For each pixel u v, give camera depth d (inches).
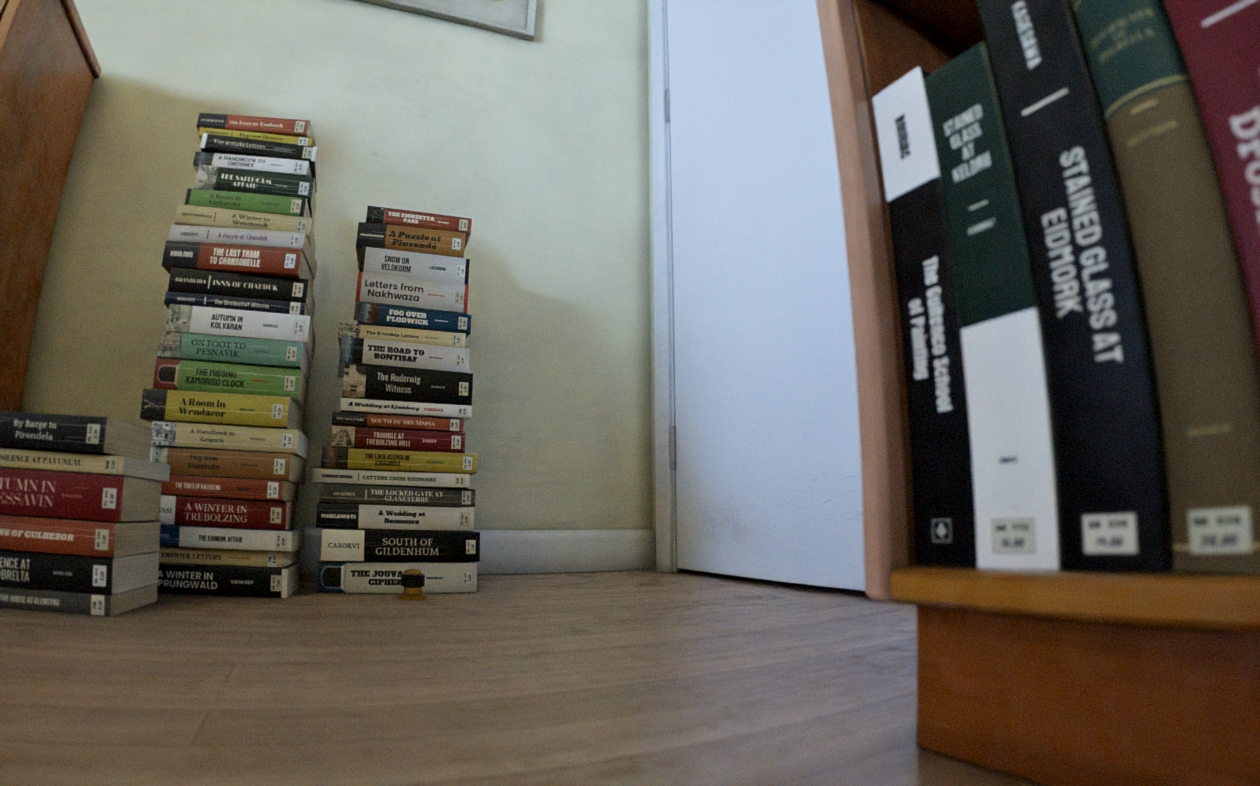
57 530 21.15
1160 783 7.29
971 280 11.06
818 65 40.09
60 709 11.04
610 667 19.30
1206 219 7.28
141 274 41.09
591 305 56.78
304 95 48.31
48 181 35.77
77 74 36.93
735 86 49.09
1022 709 9.52
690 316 52.93
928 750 11.12
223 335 32.47
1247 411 6.76
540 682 17.36
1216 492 6.95
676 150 57.31
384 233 40.73
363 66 50.90
